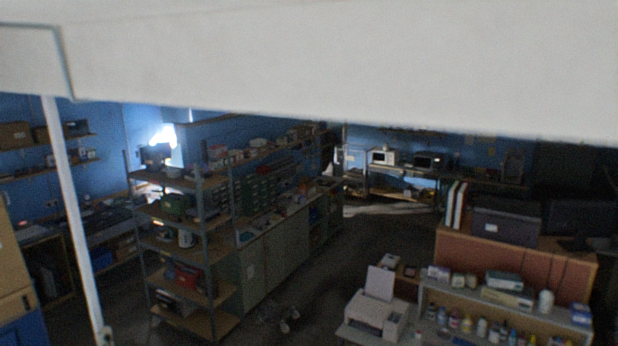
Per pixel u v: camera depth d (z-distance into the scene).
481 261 2.743
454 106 0.784
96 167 5.041
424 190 7.037
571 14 0.646
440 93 0.792
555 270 2.501
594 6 0.628
